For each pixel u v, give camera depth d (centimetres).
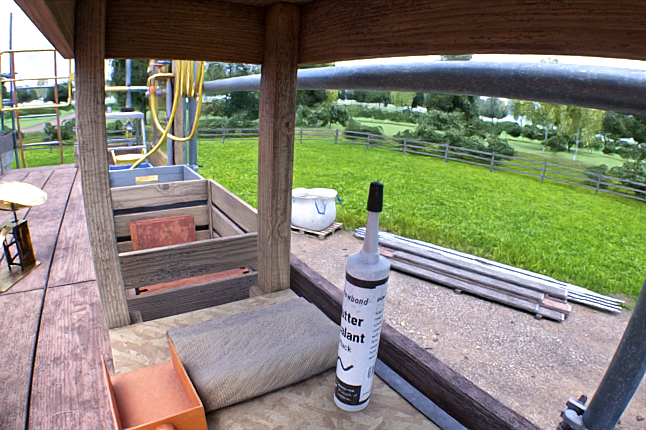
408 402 45.3
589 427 36.9
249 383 43.9
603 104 30.3
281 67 60.4
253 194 1177.5
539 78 35.0
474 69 41.9
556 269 714.8
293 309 65.9
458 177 1731.3
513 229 980.9
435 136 2348.7
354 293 38.5
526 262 747.2
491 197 1365.3
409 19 40.0
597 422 36.0
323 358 50.2
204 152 2004.2
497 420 45.5
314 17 56.3
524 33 28.8
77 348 76.2
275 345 54.8
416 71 49.8
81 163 46.1
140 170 157.1
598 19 22.9
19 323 80.0
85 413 58.2
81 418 56.8
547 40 27.1
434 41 37.6
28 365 66.5
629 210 1351.5
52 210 173.2
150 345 52.3
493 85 40.2
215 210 130.0
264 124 66.1
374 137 2819.7
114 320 55.0
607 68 29.2
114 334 53.4
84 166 46.5
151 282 70.2
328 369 51.5
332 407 44.1
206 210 135.5
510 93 39.1
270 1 56.7
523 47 29.2
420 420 42.1
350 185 1372.9
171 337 53.6
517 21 29.1
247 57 62.1
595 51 23.8
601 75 29.4
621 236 975.0
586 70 30.8
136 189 117.6
